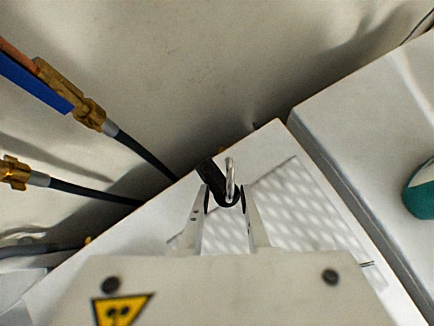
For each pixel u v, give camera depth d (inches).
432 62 14.67
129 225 13.44
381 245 14.15
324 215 12.88
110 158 15.72
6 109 7.97
